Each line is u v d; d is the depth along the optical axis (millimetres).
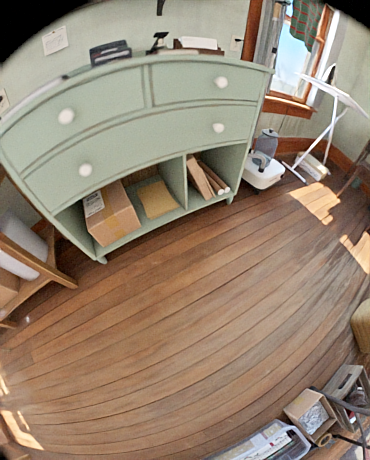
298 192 1116
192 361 628
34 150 182
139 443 406
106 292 720
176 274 786
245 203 1003
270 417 509
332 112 980
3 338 455
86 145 282
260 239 898
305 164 1240
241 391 575
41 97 88
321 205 1089
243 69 257
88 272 752
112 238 689
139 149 394
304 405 458
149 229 758
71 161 288
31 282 518
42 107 113
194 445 434
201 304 735
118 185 661
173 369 606
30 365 459
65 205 381
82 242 573
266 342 675
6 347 412
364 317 597
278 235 920
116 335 643
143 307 709
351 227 1037
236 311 731
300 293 781
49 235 632
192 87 283
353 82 496
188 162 565
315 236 946
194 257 828
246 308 739
